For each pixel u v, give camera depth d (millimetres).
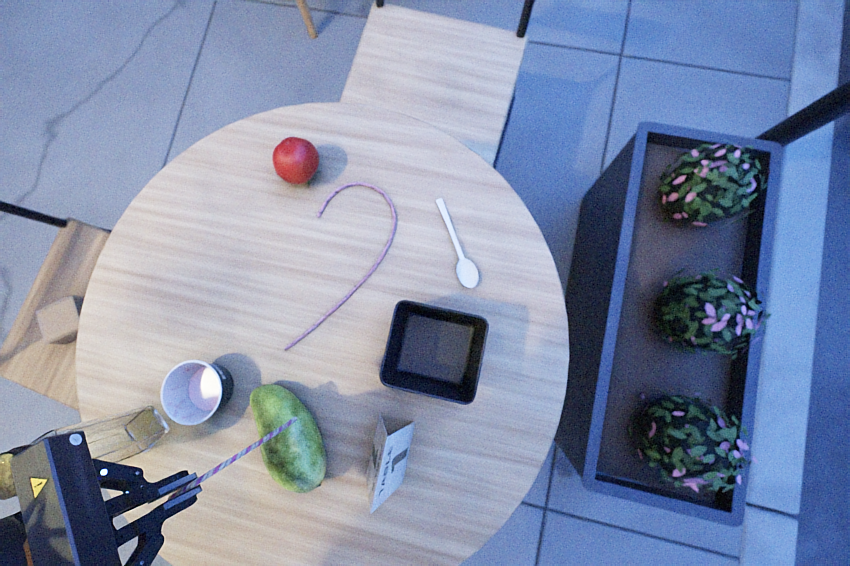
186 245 569
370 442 514
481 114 865
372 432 515
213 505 515
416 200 556
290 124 585
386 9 917
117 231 579
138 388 544
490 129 859
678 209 829
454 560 487
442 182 557
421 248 546
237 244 564
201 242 568
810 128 844
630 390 843
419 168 563
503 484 496
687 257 876
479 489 497
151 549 319
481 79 877
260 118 590
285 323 543
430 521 495
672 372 844
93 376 550
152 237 574
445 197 554
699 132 869
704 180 764
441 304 533
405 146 569
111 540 250
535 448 500
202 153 588
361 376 526
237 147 586
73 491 245
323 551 499
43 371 847
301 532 504
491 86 873
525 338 520
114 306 563
